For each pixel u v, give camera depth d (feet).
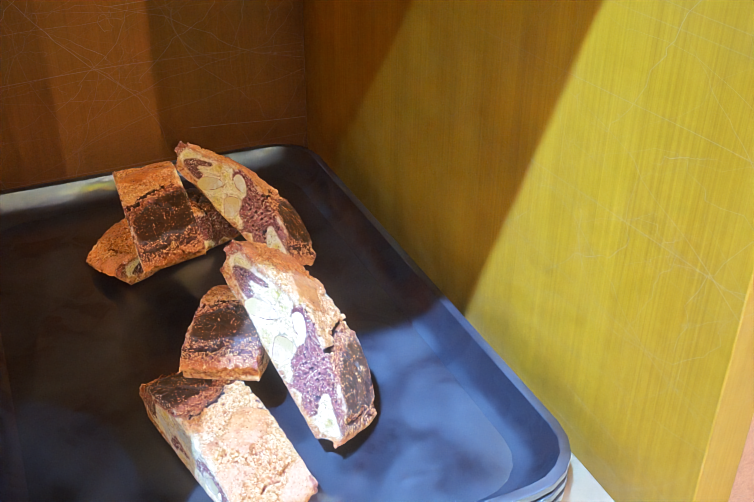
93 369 1.528
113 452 1.365
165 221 1.629
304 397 1.319
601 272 1.267
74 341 1.592
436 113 1.639
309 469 1.337
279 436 1.280
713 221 1.041
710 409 1.114
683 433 1.173
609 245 1.236
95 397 1.469
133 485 1.309
